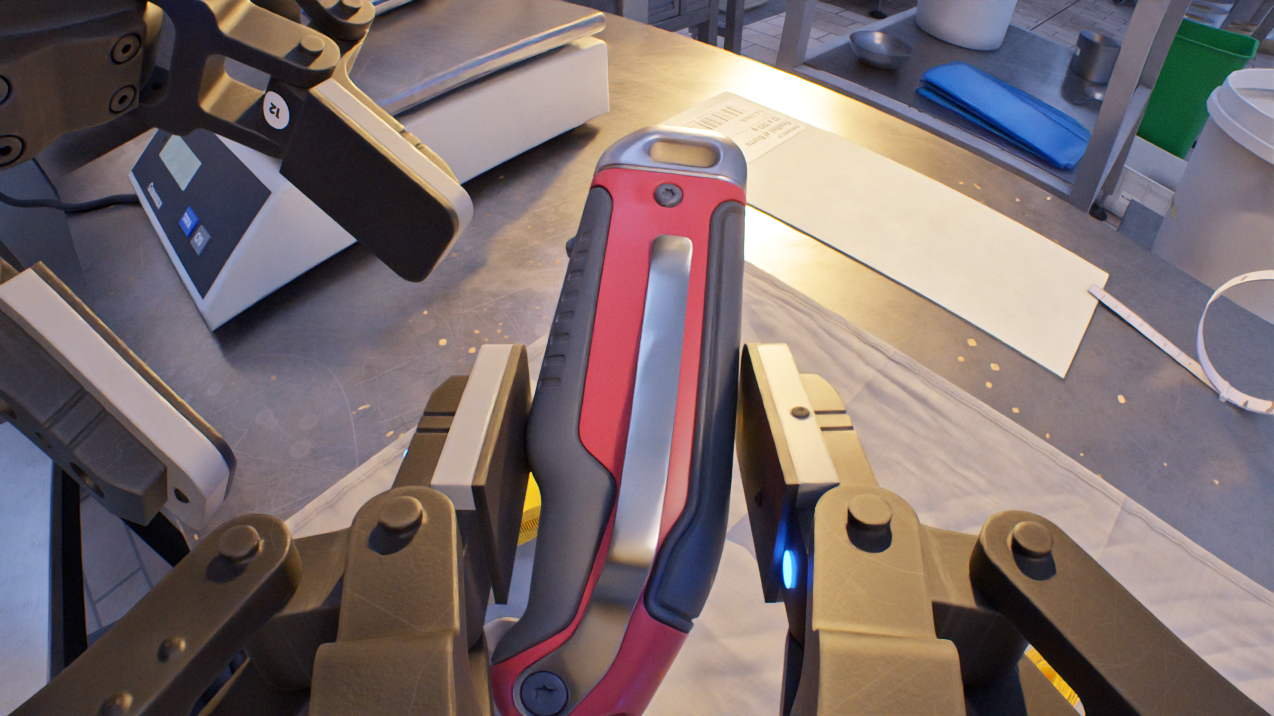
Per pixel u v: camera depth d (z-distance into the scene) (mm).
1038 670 73
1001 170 452
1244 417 297
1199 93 1565
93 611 934
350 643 52
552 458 103
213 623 56
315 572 70
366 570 64
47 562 408
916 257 377
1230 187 575
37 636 370
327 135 108
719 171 118
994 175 446
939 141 475
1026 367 322
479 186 426
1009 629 66
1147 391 310
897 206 412
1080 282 367
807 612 65
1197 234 637
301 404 306
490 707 72
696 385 106
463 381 105
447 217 112
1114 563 245
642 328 107
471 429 87
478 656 78
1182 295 365
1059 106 1210
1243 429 291
